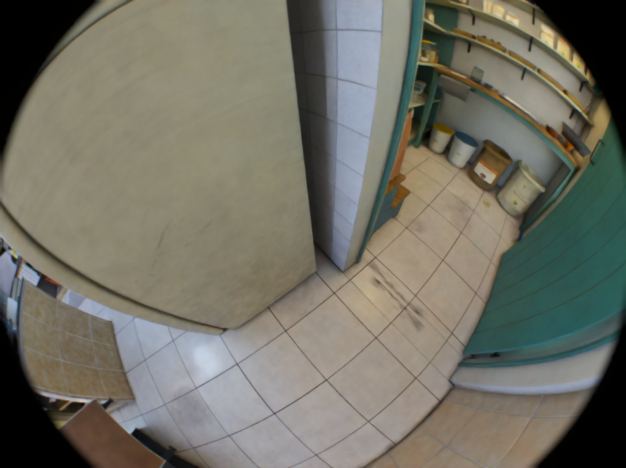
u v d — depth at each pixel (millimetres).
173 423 525
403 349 771
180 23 86
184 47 118
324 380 726
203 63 152
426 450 331
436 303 874
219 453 463
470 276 927
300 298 951
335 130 418
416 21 155
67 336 331
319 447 524
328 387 706
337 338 833
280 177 401
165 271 340
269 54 194
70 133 73
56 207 95
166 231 289
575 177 374
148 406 549
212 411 615
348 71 272
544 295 356
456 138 1301
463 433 285
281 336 850
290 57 216
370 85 263
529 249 629
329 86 333
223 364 767
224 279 511
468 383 494
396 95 301
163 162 213
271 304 940
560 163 590
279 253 620
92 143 110
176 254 337
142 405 540
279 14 144
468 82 789
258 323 887
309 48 284
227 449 488
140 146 172
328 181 593
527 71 401
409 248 1064
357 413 621
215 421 583
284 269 727
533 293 437
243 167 322
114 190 174
